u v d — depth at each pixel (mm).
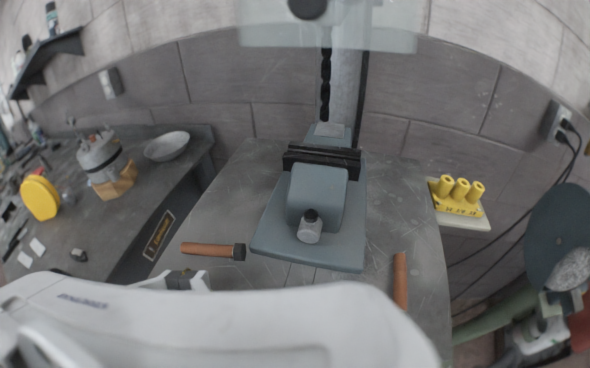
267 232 209
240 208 251
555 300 175
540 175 360
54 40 334
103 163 409
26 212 433
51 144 905
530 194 413
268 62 445
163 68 507
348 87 295
